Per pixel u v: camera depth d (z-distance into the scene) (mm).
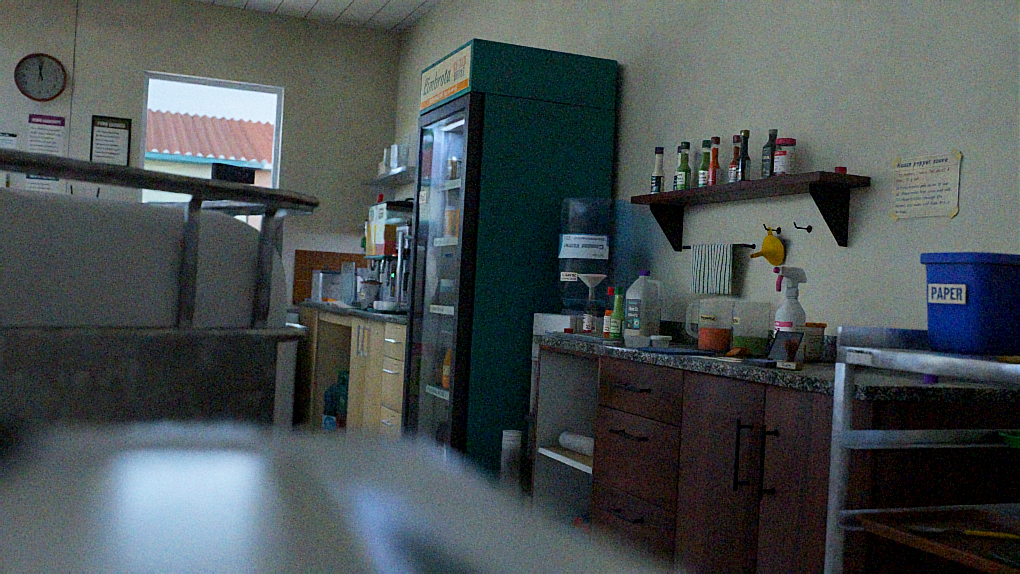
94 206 1445
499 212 3747
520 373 3790
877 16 2646
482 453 3736
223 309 1561
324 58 6886
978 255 1625
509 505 248
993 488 2035
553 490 3404
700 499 2441
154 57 6466
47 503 223
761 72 3110
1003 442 1864
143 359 1411
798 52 2946
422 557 200
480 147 3727
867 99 2665
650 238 3690
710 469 2408
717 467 2382
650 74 3755
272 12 6731
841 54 2770
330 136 6910
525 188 3786
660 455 2624
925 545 1551
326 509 234
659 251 3625
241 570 181
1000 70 2267
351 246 6978
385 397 4681
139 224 1475
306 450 323
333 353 6306
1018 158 2210
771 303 3002
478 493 260
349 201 6968
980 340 1637
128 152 6404
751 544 2243
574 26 4402
